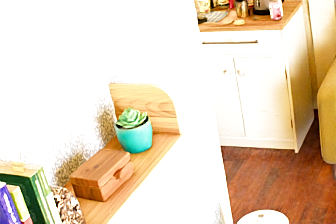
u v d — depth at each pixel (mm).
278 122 3618
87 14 1298
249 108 3667
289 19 3412
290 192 3278
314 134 3821
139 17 1499
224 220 2029
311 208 3097
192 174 1803
